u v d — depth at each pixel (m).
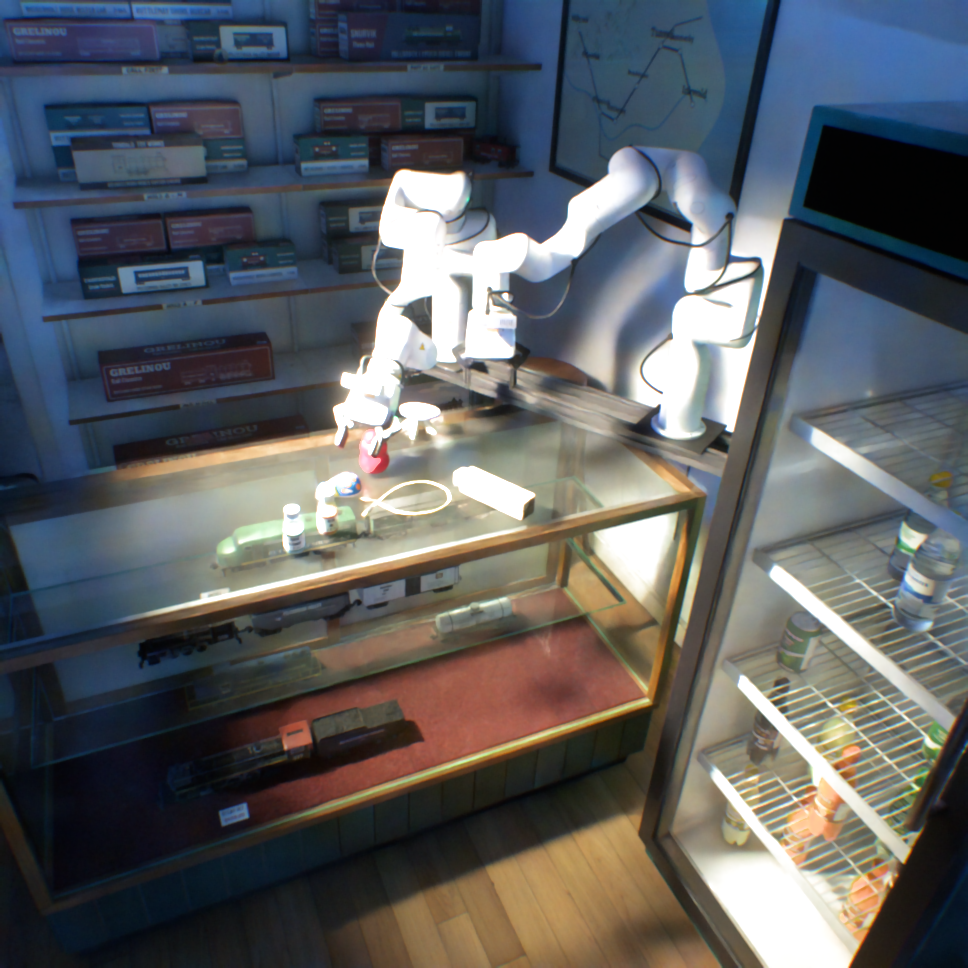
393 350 1.732
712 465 1.835
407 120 3.031
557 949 1.874
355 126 2.966
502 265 1.667
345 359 3.361
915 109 1.119
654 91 2.337
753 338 2.161
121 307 2.735
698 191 1.514
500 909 1.950
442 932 1.899
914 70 1.609
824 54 1.795
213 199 3.000
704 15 2.099
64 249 2.888
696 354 1.780
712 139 2.155
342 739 1.904
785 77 1.905
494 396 2.126
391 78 3.033
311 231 3.201
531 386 2.180
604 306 2.802
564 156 2.847
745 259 1.648
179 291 2.884
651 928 1.922
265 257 2.952
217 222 2.945
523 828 2.136
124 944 1.854
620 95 2.488
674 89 2.257
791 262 1.211
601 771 2.296
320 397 3.583
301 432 3.348
